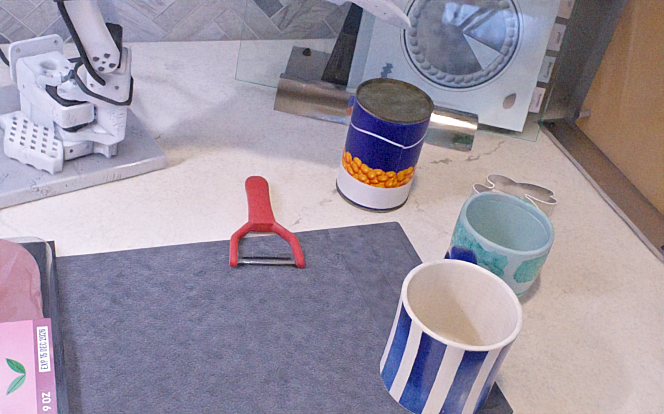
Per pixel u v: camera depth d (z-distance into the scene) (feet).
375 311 2.311
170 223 2.464
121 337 2.081
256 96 3.094
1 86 2.760
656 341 2.440
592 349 2.367
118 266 2.270
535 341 2.351
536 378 2.242
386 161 2.547
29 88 2.476
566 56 3.553
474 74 3.076
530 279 2.374
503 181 2.871
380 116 2.456
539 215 2.450
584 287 2.573
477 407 2.066
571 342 2.374
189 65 3.181
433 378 1.960
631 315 2.511
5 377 1.849
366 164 2.572
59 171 2.474
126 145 2.631
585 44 3.433
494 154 3.075
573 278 2.598
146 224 2.442
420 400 2.017
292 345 2.161
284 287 2.321
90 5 2.165
